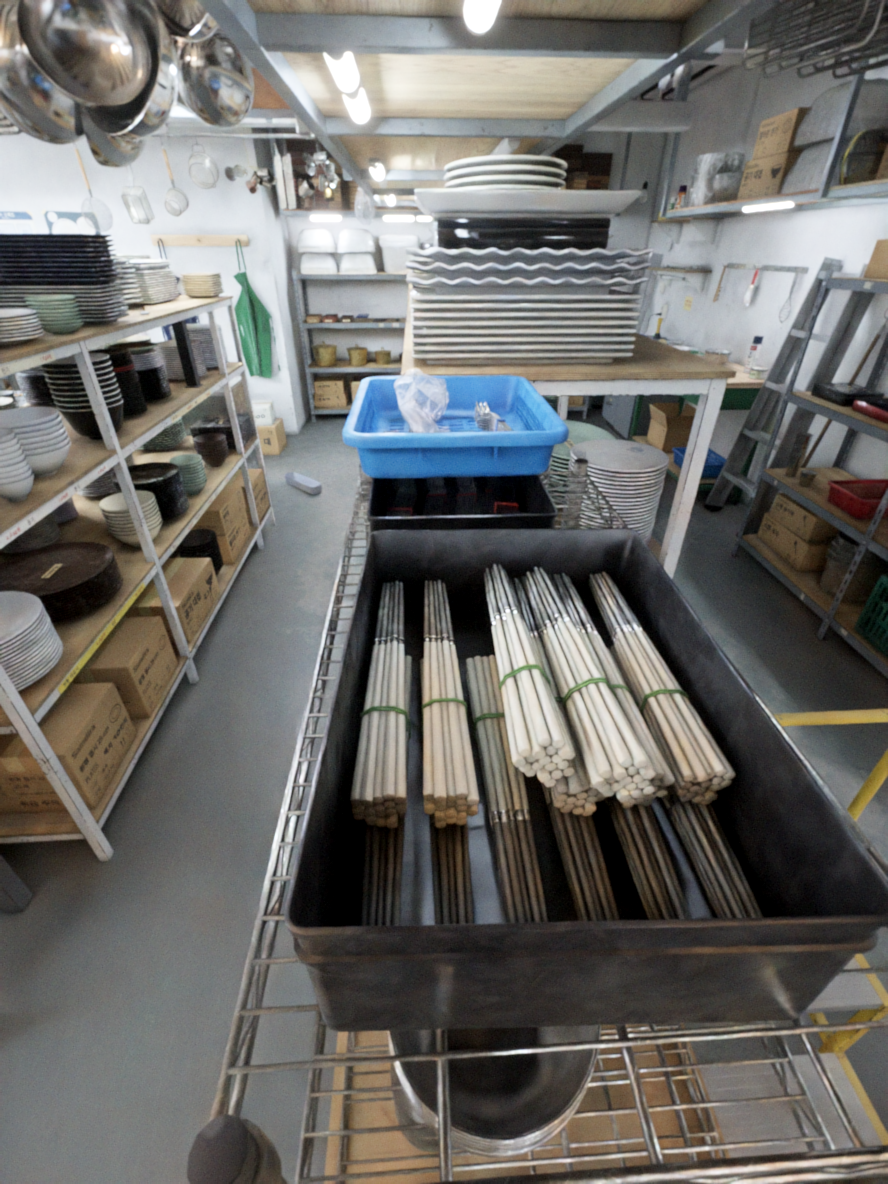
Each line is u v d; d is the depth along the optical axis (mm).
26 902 1541
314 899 256
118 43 753
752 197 3132
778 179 2917
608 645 534
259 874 1620
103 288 1780
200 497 2498
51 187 4232
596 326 965
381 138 1406
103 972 1401
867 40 817
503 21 664
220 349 2725
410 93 994
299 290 5490
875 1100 1193
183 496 2293
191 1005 1340
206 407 3317
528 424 748
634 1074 266
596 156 4917
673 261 4917
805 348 2666
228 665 2428
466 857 324
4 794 1567
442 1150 243
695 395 3720
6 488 1343
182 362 2465
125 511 1947
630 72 840
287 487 4226
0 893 1469
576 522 1005
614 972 241
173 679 2116
